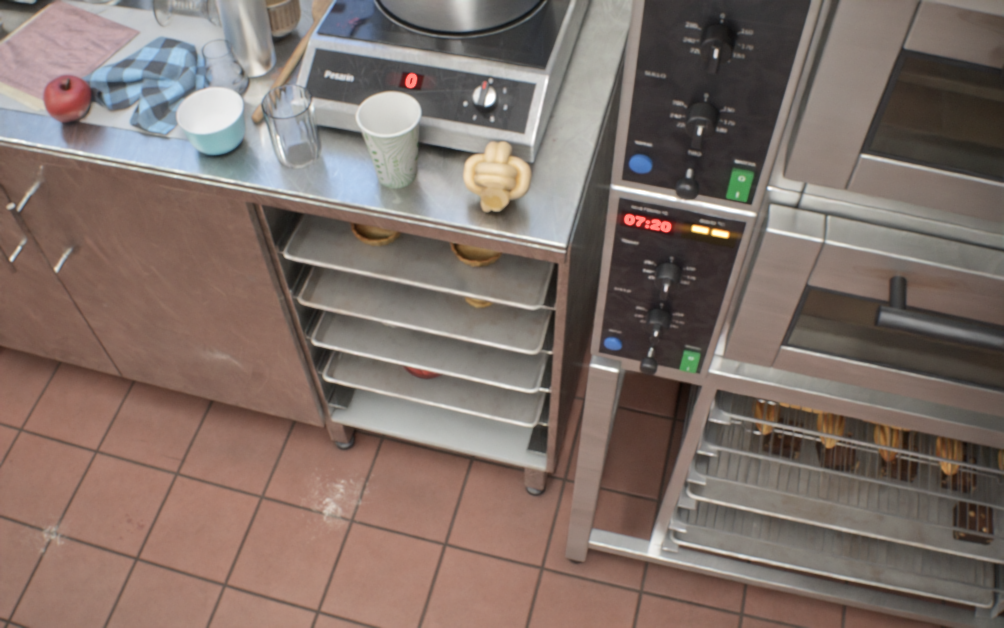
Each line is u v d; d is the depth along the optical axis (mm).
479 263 1399
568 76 1364
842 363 1084
